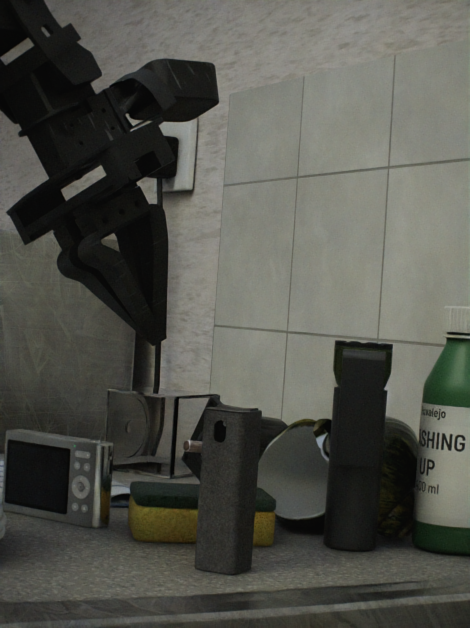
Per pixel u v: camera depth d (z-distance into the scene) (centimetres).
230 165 135.0
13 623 58.6
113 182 68.4
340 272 115.6
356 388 83.4
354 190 114.4
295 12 127.2
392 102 110.0
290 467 97.3
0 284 139.1
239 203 132.8
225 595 67.3
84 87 75.3
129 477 114.7
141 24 160.1
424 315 104.4
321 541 88.2
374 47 114.6
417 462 88.1
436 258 103.5
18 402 140.6
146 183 155.5
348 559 82.0
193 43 146.8
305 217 121.4
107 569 73.8
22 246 140.3
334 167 117.5
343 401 83.6
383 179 110.6
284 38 128.8
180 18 150.3
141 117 79.6
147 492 84.3
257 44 133.6
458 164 101.6
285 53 128.4
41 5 72.7
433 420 86.3
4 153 204.1
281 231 125.1
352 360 83.3
